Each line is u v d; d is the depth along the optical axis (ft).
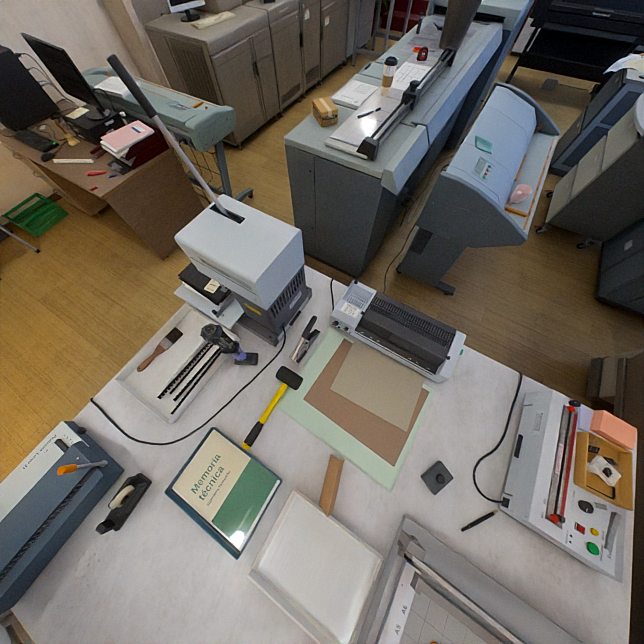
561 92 11.988
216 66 7.787
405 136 4.608
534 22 10.310
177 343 3.349
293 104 11.832
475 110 9.588
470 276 7.295
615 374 5.229
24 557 2.160
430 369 2.943
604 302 6.690
